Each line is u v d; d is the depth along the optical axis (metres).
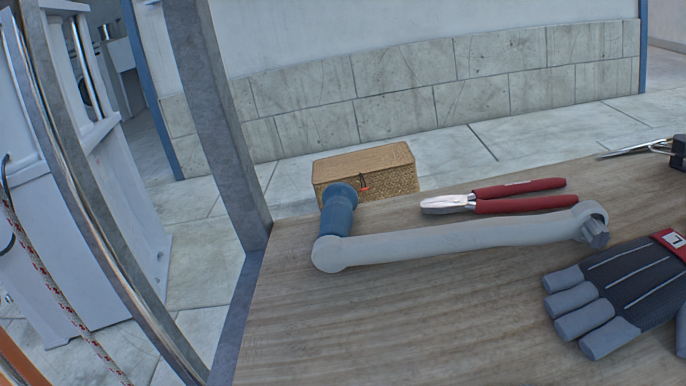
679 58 2.597
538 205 0.412
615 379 0.217
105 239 0.316
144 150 2.259
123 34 3.576
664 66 2.410
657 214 0.372
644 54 1.833
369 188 1.129
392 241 0.352
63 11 0.678
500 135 1.646
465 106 1.785
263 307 0.329
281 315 0.318
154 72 1.472
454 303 0.312
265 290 0.351
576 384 0.222
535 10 1.676
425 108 1.755
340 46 1.598
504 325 0.282
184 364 0.397
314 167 1.184
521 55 1.731
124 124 3.253
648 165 0.468
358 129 1.739
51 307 0.682
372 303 0.323
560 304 0.276
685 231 0.337
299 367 0.264
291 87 1.607
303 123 1.681
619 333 0.238
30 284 0.640
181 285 0.957
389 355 0.270
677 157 0.442
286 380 0.253
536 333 0.269
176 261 1.067
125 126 3.149
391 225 0.432
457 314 0.300
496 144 1.566
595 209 0.337
